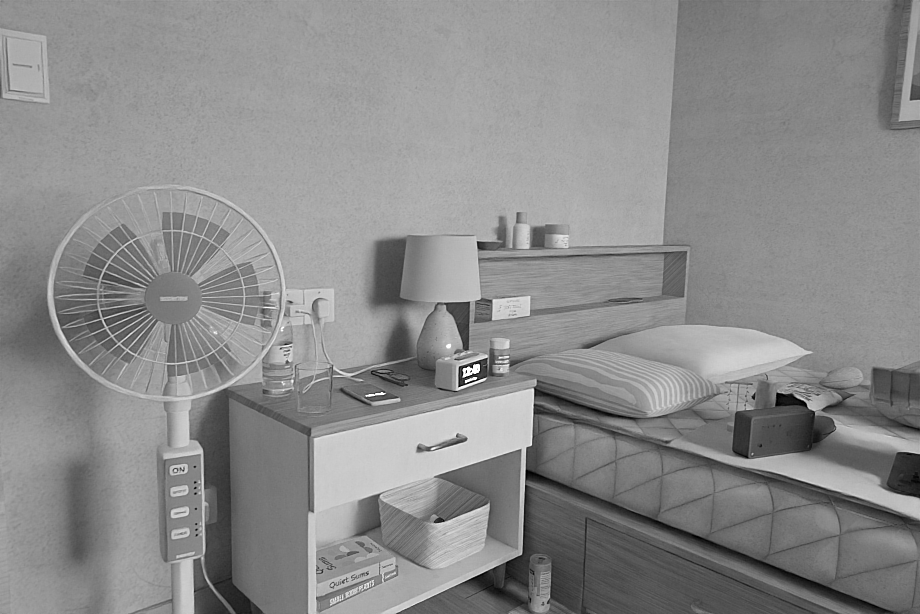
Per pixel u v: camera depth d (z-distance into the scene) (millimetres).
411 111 1832
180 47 1416
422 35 1828
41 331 1304
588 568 1647
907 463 1398
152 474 1476
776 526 1335
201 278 1237
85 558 1404
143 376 1440
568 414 1728
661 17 2564
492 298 1984
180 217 1454
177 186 1149
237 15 1488
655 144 2634
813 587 1314
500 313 1985
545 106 2187
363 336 1809
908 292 2136
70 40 1282
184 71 1426
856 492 1254
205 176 1480
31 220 1272
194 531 1229
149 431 1461
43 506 1341
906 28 2073
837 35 2231
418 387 1586
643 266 2622
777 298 2431
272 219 1596
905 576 1178
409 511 1864
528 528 1781
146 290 1114
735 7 2467
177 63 1415
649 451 1554
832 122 2260
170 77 1409
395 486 1434
